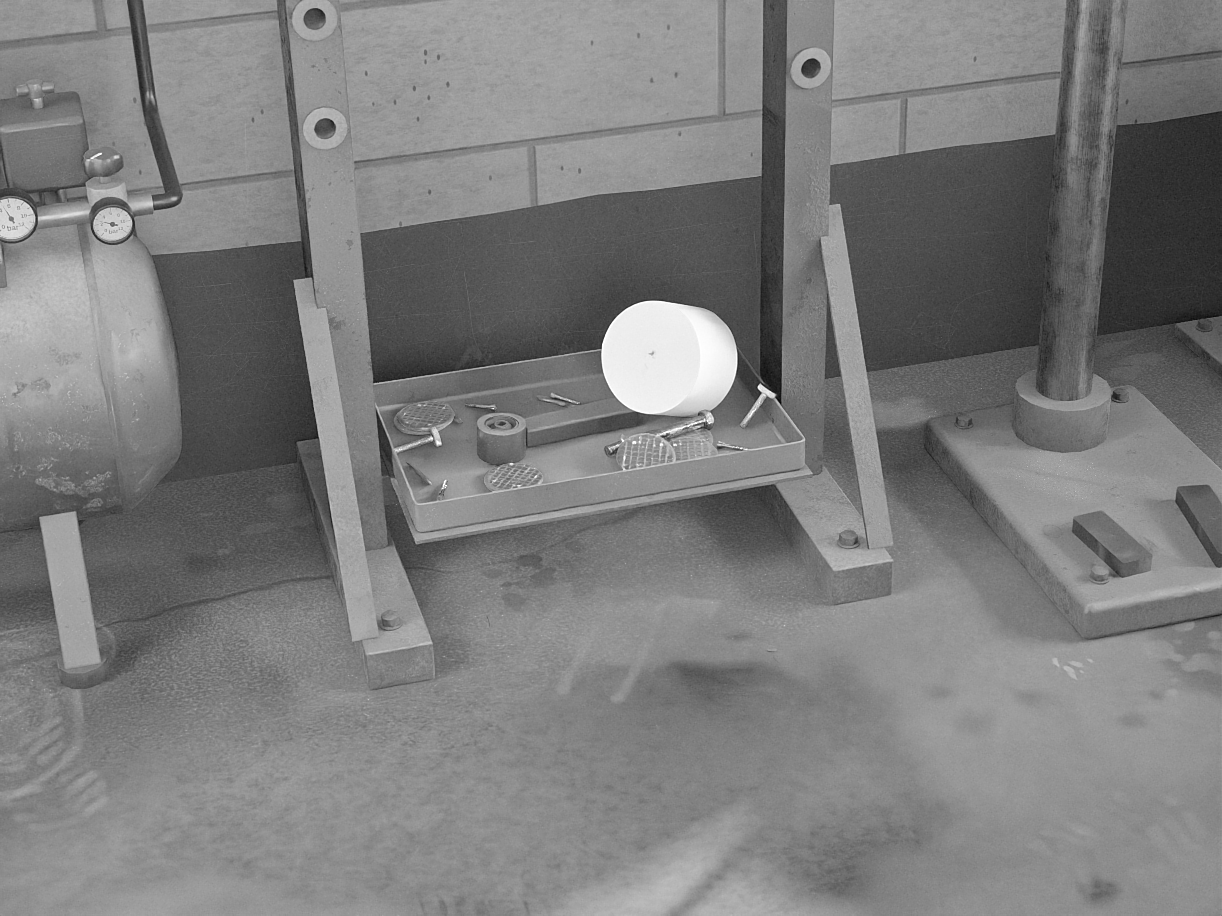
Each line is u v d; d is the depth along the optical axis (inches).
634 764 92.20
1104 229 105.43
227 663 99.16
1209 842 87.11
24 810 90.50
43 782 92.06
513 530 108.36
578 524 108.70
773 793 90.35
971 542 106.47
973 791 90.17
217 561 106.53
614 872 86.37
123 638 101.06
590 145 110.66
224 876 86.69
